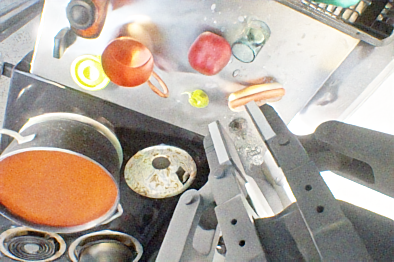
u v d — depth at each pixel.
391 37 0.471
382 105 0.507
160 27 0.510
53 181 0.569
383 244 0.077
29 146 0.501
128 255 0.892
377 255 0.076
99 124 0.628
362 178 0.112
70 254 0.917
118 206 0.667
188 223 0.118
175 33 0.520
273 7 0.514
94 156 0.542
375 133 0.100
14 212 0.608
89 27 0.297
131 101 0.595
